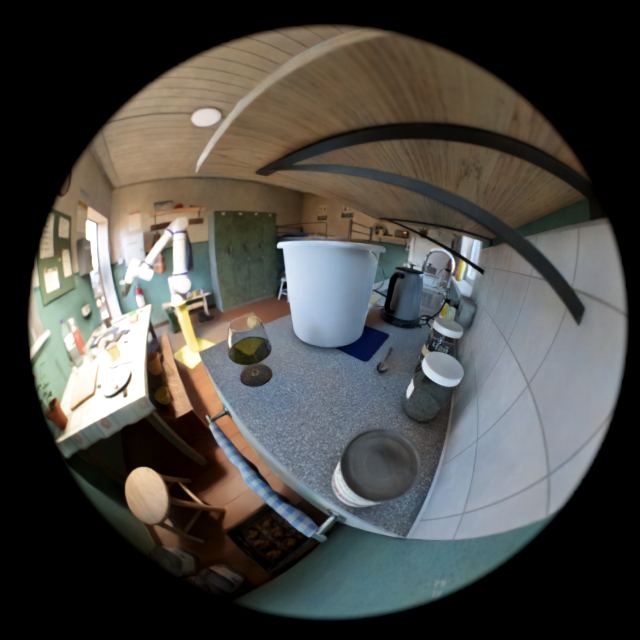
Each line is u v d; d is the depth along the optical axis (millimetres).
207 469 621
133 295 1489
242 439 904
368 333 556
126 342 535
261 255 2958
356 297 398
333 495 148
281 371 374
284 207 3342
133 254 1234
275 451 204
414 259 2021
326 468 187
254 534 314
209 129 612
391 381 363
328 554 165
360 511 124
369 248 328
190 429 723
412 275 547
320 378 365
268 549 256
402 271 563
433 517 78
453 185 127
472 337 329
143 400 328
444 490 108
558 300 51
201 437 816
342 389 339
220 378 325
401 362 427
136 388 339
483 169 67
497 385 139
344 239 2540
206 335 2023
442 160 87
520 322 123
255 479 231
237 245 2486
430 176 129
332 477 172
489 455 81
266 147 101
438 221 335
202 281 2550
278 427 246
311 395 319
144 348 548
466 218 229
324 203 3342
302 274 370
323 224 3576
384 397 320
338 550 164
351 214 3081
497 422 102
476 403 178
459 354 404
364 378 371
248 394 301
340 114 57
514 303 147
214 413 1037
